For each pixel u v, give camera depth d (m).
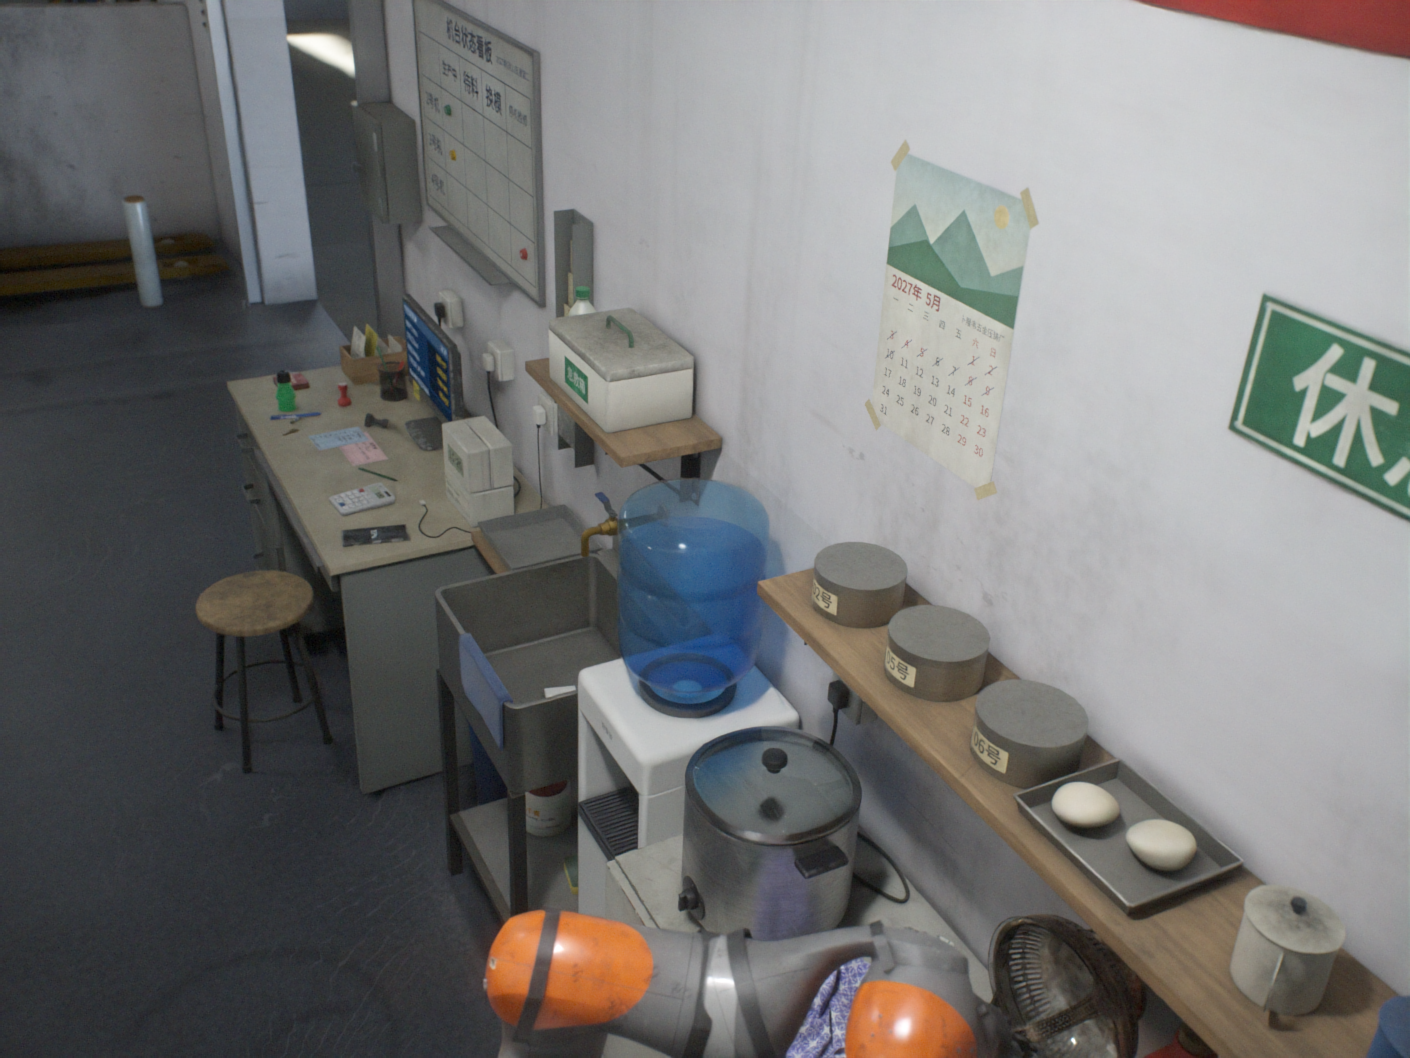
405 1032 3.113
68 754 3.899
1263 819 1.645
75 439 5.561
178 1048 3.066
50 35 6.956
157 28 7.148
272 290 6.894
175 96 7.322
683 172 2.635
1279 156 1.447
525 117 3.277
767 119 2.326
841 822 2.135
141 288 6.756
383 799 3.770
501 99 3.396
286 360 6.328
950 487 2.061
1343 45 1.363
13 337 6.419
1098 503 1.783
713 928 2.219
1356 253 1.390
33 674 4.213
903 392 2.119
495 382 3.926
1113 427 1.732
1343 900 1.567
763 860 2.110
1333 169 1.395
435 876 3.526
